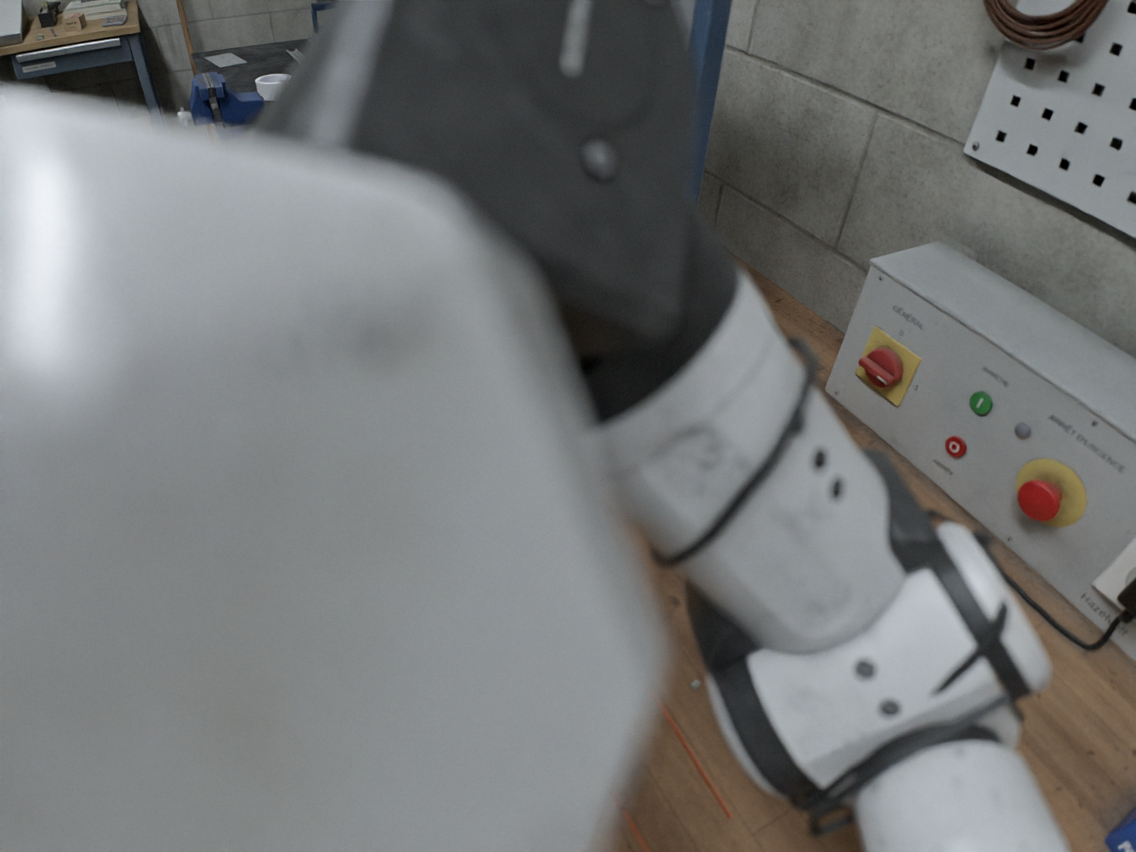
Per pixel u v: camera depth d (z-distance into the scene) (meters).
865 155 0.846
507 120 0.138
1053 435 0.606
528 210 0.139
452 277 0.073
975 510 0.709
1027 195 0.678
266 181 0.076
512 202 0.137
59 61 2.193
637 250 0.159
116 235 0.065
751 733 0.277
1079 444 0.585
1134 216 0.579
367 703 0.052
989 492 0.687
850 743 0.262
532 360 0.083
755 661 0.288
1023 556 0.669
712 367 0.202
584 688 0.069
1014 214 0.698
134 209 0.070
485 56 0.136
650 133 0.166
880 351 0.749
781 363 0.219
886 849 0.232
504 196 0.136
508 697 0.062
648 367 0.195
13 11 2.150
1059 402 0.592
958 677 0.244
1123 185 0.579
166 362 0.052
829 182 0.912
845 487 0.238
